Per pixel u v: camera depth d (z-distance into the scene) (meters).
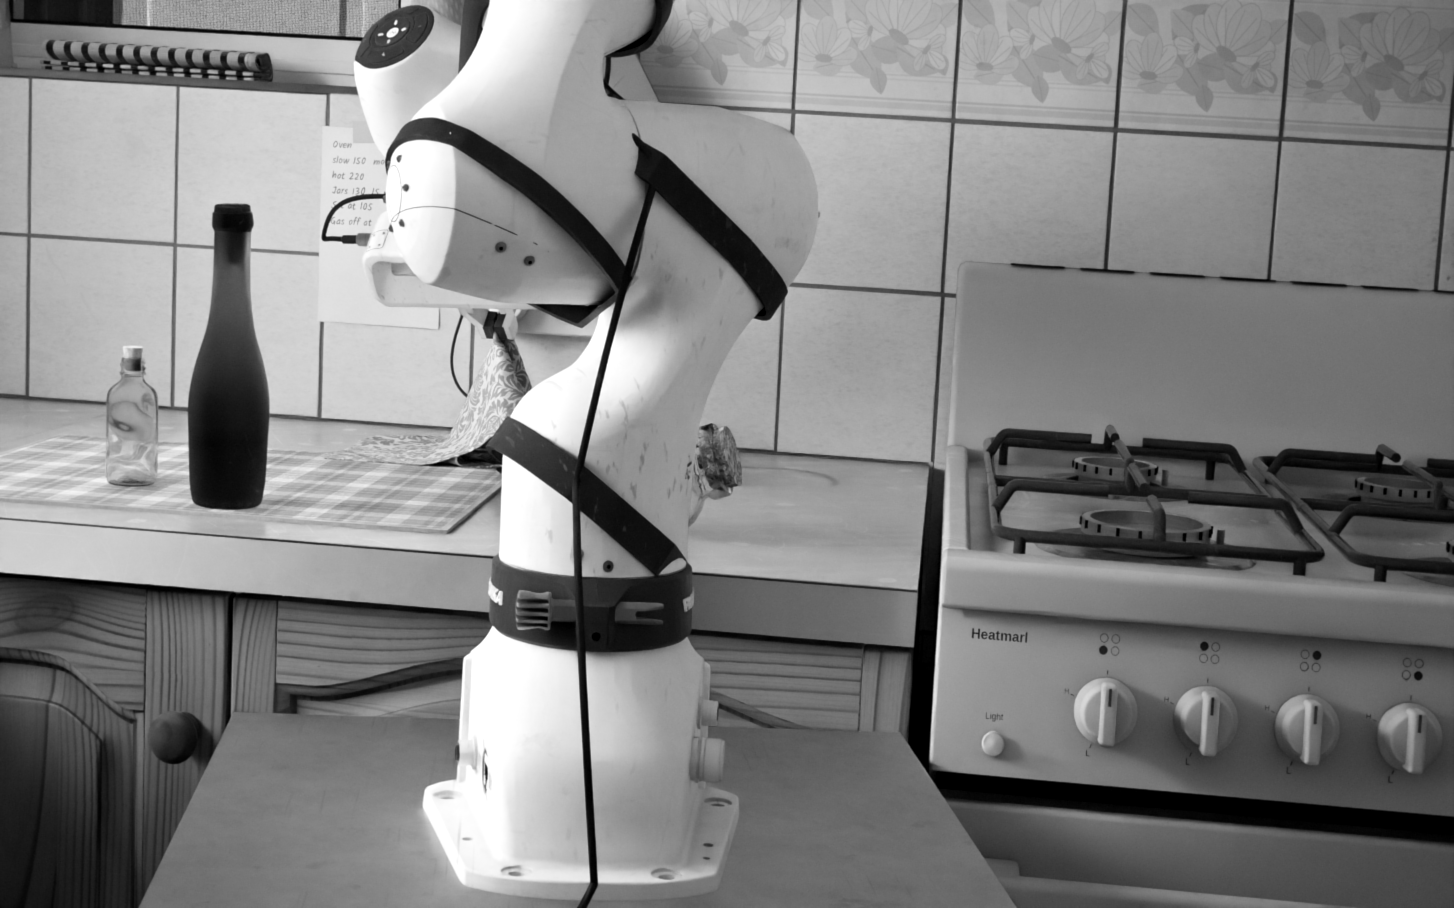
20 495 1.603
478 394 1.911
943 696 1.426
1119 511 1.590
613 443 1.180
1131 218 2.026
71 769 1.569
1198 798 1.434
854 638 1.472
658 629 1.194
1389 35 1.979
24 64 2.250
